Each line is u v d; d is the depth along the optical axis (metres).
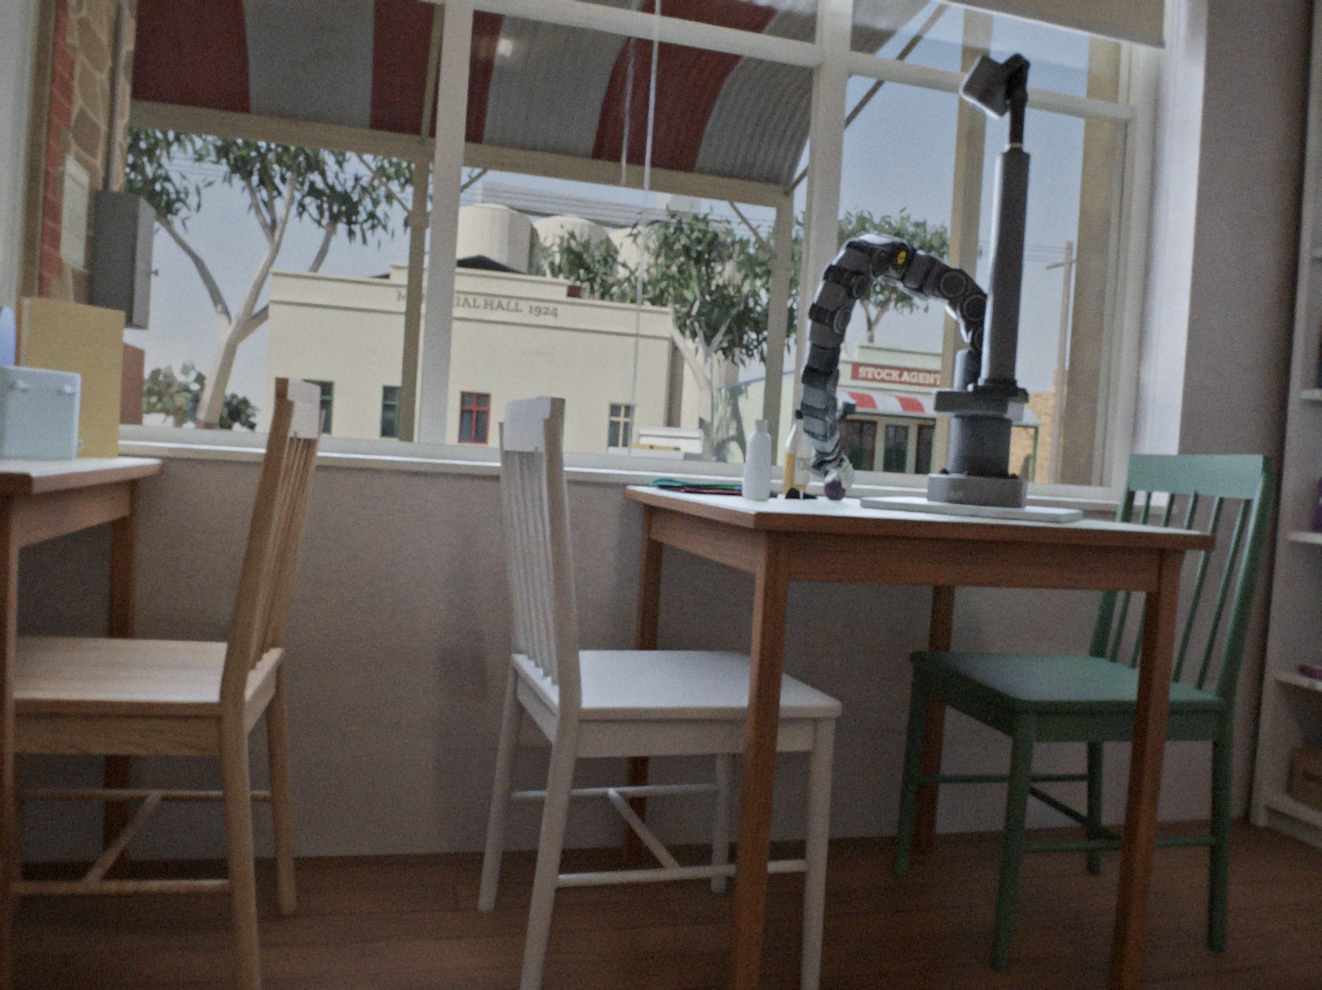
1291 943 1.861
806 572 1.443
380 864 1.987
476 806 2.081
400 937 1.695
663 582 2.166
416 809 2.050
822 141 2.375
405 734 2.043
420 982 1.555
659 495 1.840
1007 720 1.748
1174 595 1.602
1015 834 1.700
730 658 1.890
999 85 1.638
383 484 2.005
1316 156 2.460
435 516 2.035
